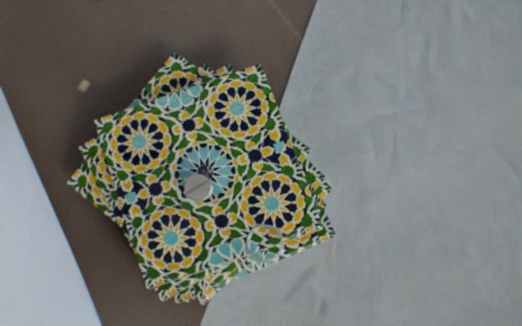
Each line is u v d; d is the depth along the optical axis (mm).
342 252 466
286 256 452
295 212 425
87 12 506
